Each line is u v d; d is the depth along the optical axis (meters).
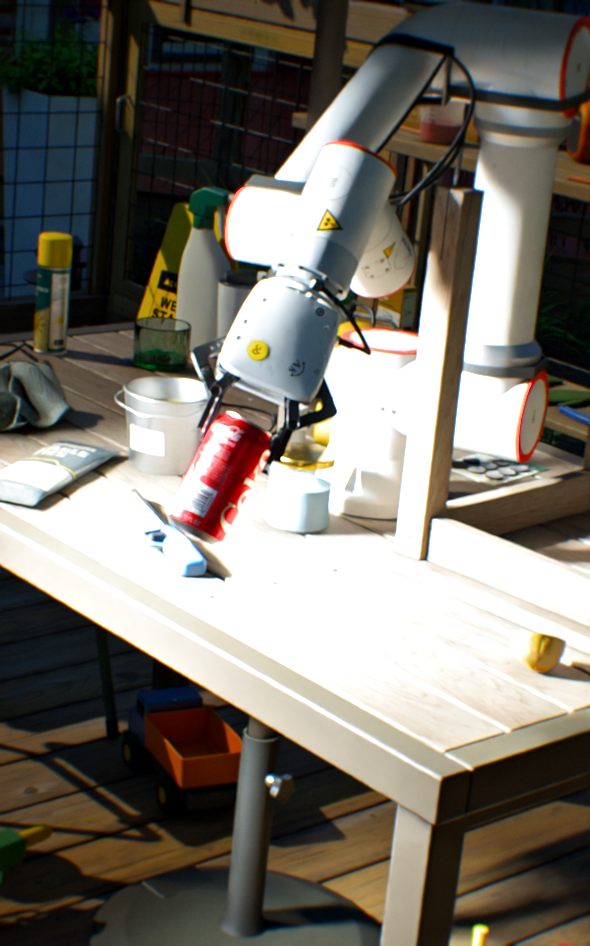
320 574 2.254
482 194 2.167
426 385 2.224
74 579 2.203
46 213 7.541
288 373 1.892
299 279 1.912
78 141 7.509
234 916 2.779
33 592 4.089
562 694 1.991
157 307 5.304
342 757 1.886
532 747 1.863
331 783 3.384
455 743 1.858
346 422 2.455
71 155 7.514
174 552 2.225
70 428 2.705
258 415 2.854
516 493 2.389
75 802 3.231
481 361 2.354
